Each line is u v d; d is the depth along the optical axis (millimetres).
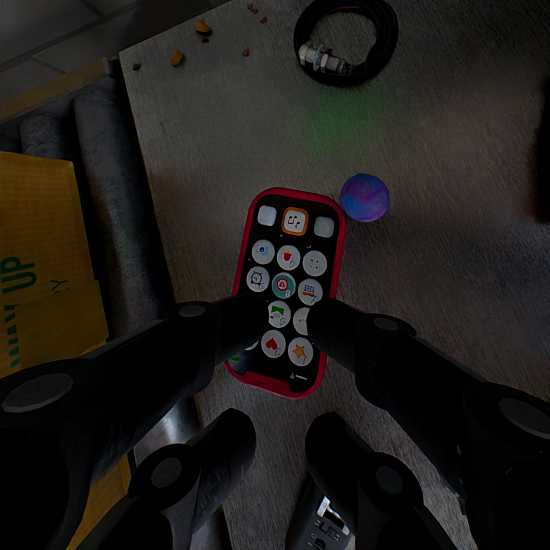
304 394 170
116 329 218
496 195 190
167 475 61
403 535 54
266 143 224
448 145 201
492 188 191
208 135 234
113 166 250
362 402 181
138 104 251
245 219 216
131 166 263
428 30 219
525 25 207
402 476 66
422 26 220
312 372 171
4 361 155
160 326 58
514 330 175
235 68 241
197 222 222
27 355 165
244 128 230
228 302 78
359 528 61
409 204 198
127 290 223
